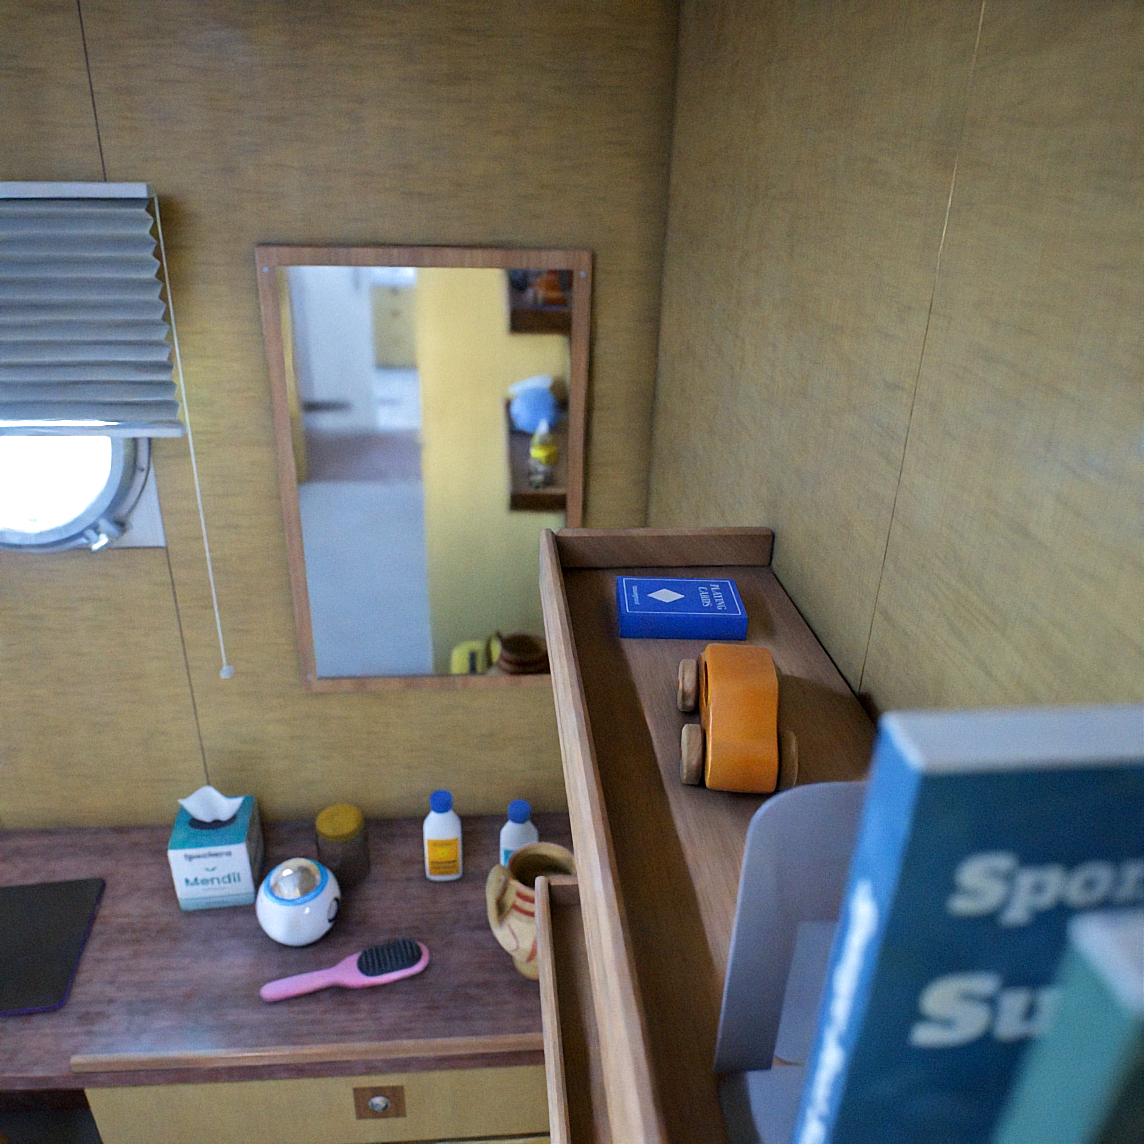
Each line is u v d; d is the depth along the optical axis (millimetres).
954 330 469
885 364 552
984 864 163
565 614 615
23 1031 1175
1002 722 164
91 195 1051
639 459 1351
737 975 323
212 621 1399
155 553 1344
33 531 1278
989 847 161
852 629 609
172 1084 1162
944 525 484
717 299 950
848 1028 183
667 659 634
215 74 1089
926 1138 198
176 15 1059
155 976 1265
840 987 187
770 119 764
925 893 164
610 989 344
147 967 1278
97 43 1063
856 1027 180
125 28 1059
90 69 1074
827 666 631
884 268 551
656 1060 352
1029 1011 182
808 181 677
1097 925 94
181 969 1278
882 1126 194
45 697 1429
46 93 1080
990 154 431
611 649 644
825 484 654
